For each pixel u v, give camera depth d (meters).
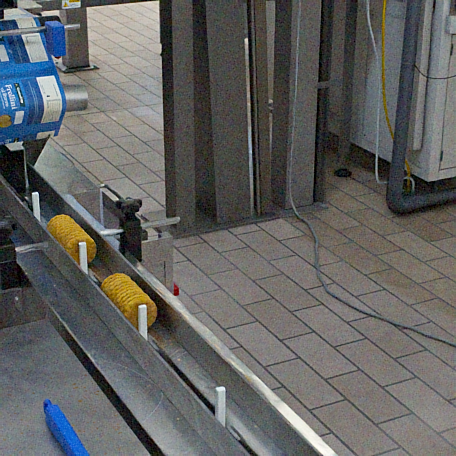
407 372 3.102
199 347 1.397
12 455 1.219
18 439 1.248
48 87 1.926
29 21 1.985
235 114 3.941
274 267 3.755
